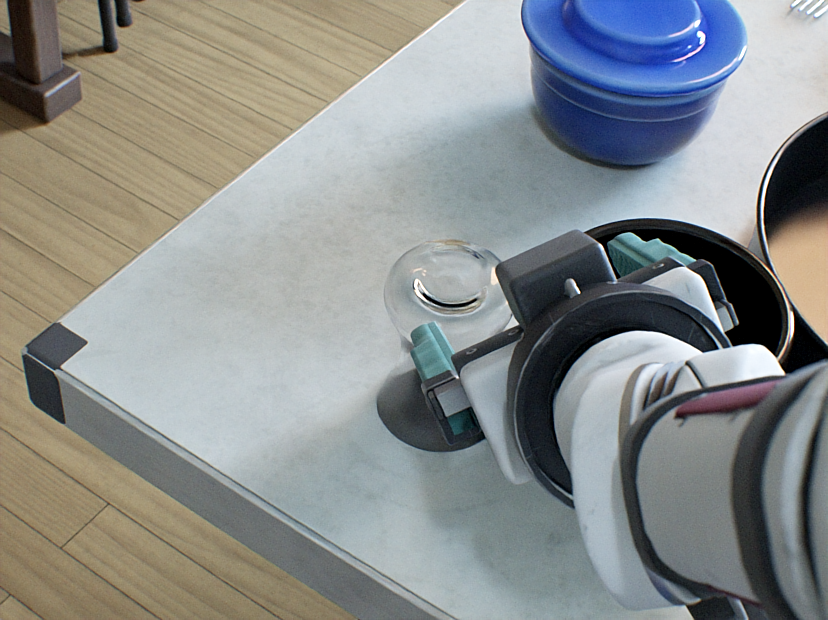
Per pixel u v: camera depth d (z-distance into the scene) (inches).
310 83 83.82
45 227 74.89
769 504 8.13
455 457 28.86
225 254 32.28
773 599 8.44
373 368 30.30
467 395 19.42
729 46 33.21
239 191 33.67
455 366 19.93
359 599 27.68
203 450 28.64
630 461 12.93
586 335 17.84
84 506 63.37
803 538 7.64
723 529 9.84
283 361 30.29
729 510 9.54
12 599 59.91
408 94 36.36
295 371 30.13
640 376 14.85
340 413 29.45
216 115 81.52
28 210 75.68
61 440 65.73
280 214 33.22
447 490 28.31
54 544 61.93
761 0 40.16
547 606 26.64
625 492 13.28
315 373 30.12
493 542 27.55
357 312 31.32
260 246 32.50
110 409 29.27
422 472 28.57
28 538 62.04
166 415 29.17
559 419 16.98
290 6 88.84
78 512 63.14
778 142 35.95
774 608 8.56
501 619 26.41
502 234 33.16
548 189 34.26
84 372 29.80
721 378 14.16
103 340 30.41
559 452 18.07
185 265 31.99
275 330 30.86
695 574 11.83
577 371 17.11
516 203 33.88
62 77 80.07
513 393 17.76
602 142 33.64
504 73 37.14
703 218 33.89
